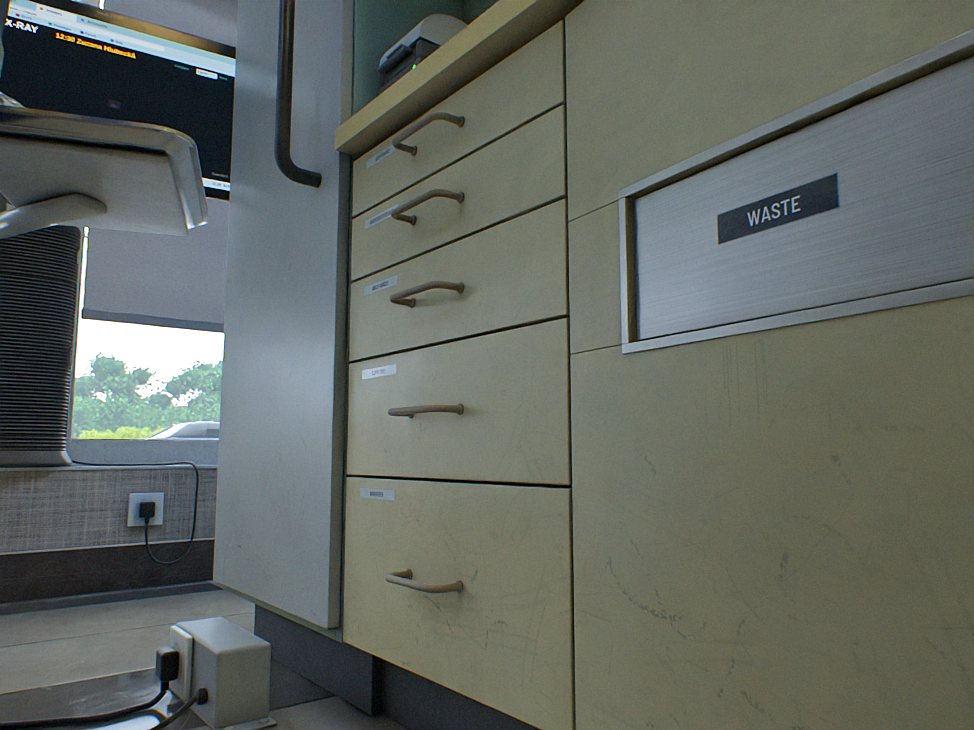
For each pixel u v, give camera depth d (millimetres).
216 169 1403
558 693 605
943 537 360
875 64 406
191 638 972
